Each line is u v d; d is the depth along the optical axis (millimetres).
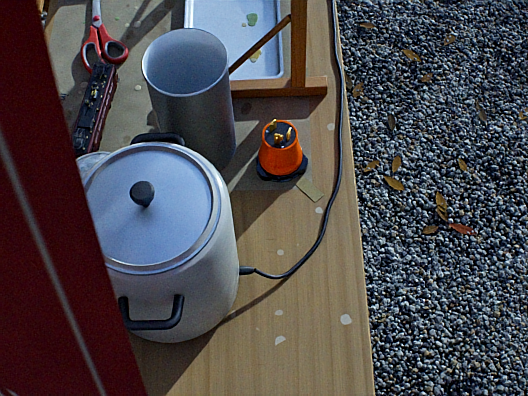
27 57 134
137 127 1158
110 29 1259
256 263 1041
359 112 2007
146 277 805
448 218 1862
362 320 995
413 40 2132
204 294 881
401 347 1706
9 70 137
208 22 1257
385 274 1778
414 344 1699
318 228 1064
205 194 846
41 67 134
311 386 954
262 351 979
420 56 2094
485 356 1671
